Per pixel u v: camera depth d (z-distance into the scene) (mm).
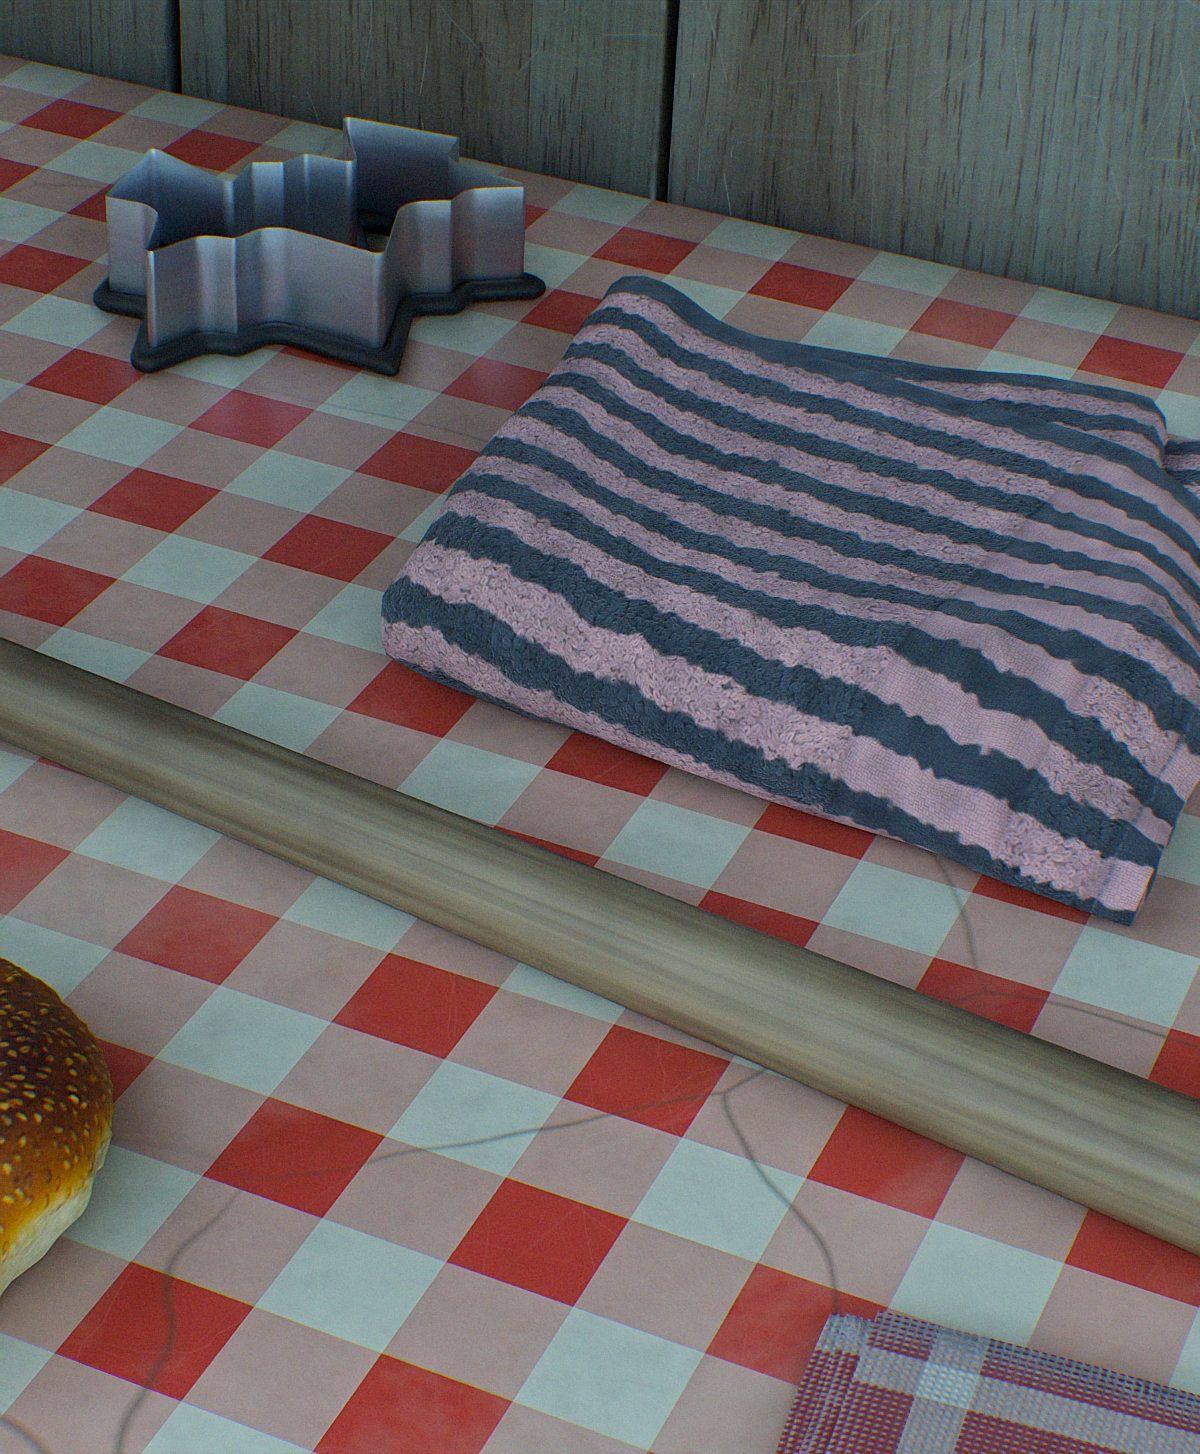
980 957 619
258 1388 511
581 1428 506
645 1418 509
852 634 655
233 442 789
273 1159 558
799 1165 564
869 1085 563
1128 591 674
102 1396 507
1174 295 887
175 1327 522
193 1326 522
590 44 926
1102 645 655
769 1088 582
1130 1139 540
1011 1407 505
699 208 938
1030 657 650
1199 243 876
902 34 881
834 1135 571
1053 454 735
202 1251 537
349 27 959
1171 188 871
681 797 662
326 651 706
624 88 929
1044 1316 534
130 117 967
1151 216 878
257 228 866
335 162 860
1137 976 617
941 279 893
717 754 651
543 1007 599
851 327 863
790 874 640
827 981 571
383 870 611
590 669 658
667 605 663
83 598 720
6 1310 523
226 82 988
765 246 906
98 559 736
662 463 721
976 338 861
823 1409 506
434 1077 580
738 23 901
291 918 620
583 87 935
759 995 573
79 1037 552
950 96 885
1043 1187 556
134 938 612
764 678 651
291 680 695
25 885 625
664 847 647
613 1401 512
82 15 998
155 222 818
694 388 756
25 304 851
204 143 952
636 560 676
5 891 623
